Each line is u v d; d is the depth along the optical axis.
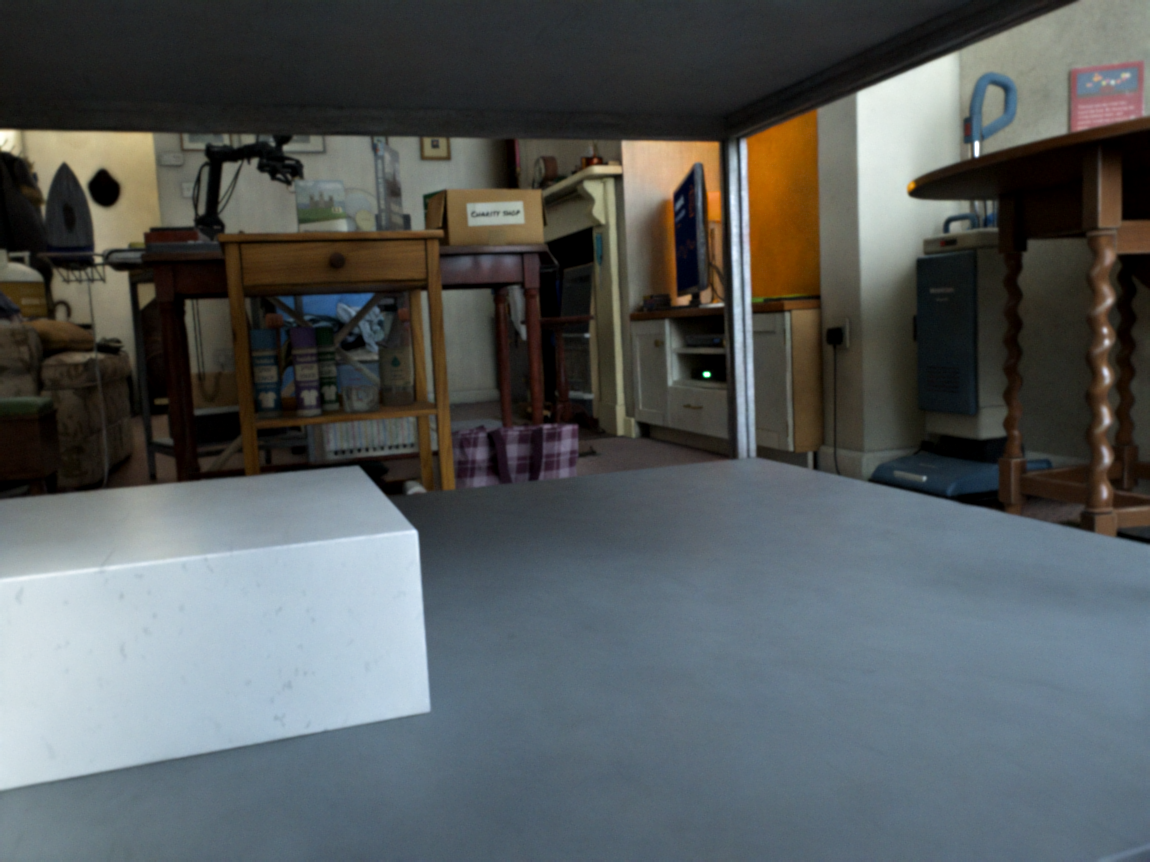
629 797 0.510
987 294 2.316
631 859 0.451
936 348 2.435
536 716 0.623
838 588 0.877
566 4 1.035
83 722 0.566
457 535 1.192
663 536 1.127
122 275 6.998
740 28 1.152
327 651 0.610
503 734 0.598
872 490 1.348
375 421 3.642
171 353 2.343
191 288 2.355
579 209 4.327
